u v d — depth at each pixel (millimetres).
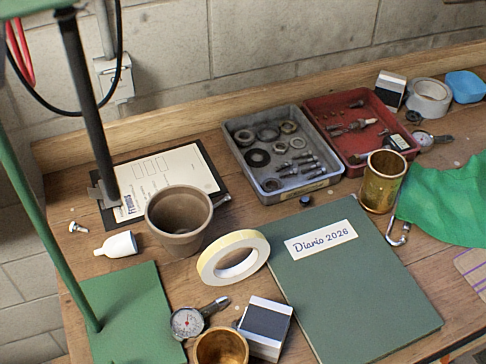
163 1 829
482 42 1207
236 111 1056
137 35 857
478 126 1084
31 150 918
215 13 886
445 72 1232
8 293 1225
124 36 848
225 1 875
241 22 922
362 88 1112
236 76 1012
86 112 291
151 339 713
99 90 908
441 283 792
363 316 731
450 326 734
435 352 706
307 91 1093
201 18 883
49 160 952
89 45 833
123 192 935
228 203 921
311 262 803
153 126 997
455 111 1126
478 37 1213
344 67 1103
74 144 949
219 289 791
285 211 907
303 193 927
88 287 775
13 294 1236
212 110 1028
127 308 750
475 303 762
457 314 749
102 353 695
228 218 896
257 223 887
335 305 745
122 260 829
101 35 810
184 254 816
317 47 1038
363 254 813
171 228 856
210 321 749
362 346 695
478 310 752
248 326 680
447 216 887
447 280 796
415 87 1133
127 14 820
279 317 690
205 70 971
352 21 1021
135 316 740
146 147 1030
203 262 723
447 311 754
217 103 1019
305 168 968
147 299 762
